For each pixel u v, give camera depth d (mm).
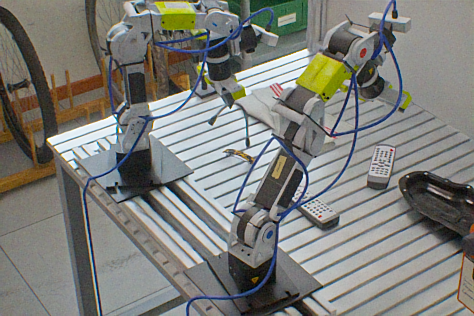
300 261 1994
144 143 2152
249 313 1795
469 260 1503
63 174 2421
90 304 2686
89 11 4113
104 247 3437
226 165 2298
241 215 1792
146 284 3268
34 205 3653
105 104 4200
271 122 2447
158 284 3268
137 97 2084
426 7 2381
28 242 3462
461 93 2378
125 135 2116
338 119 1805
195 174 2265
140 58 2039
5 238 3481
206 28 2057
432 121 2470
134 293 3229
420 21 2417
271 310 1802
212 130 2433
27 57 3436
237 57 4249
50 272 3321
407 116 2493
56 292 3233
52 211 3621
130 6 2007
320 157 2327
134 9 2031
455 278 1948
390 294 1907
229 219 2051
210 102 2553
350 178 2252
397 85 2584
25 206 3647
